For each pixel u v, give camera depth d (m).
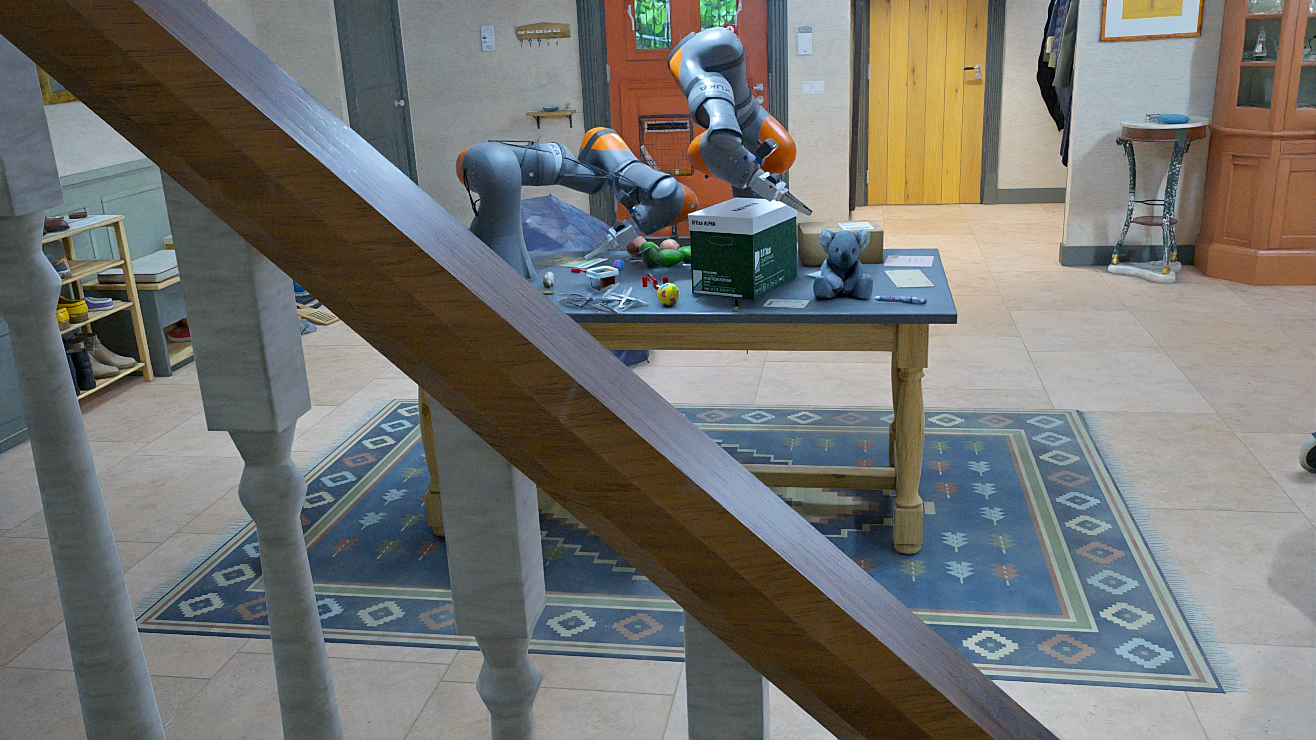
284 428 0.493
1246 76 6.286
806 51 7.404
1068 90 7.666
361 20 7.223
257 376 0.480
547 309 0.474
